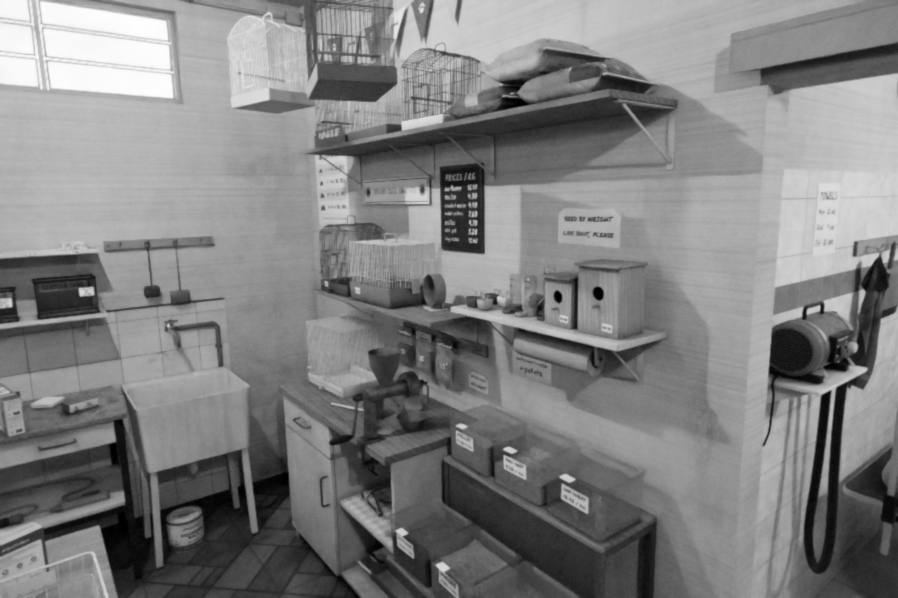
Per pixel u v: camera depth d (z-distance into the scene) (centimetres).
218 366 339.1
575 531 170.5
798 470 230.1
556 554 177.5
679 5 154.8
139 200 305.6
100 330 301.4
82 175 288.9
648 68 164.3
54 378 291.7
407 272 281.1
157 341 318.7
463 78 223.5
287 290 361.4
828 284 225.4
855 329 249.8
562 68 166.0
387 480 277.7
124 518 318.1
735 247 150.1
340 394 275.2
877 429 286.0
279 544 307.1
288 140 350.1
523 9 200.2
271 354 360.2
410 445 220.8
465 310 207.3
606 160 179.5
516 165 211.8
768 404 205.5
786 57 129.8
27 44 275.5
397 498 218.0
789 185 194.4
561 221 197.1
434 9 240.2
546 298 181.0
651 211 168.8
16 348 280.7
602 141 179.9
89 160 289.9
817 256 215.7
